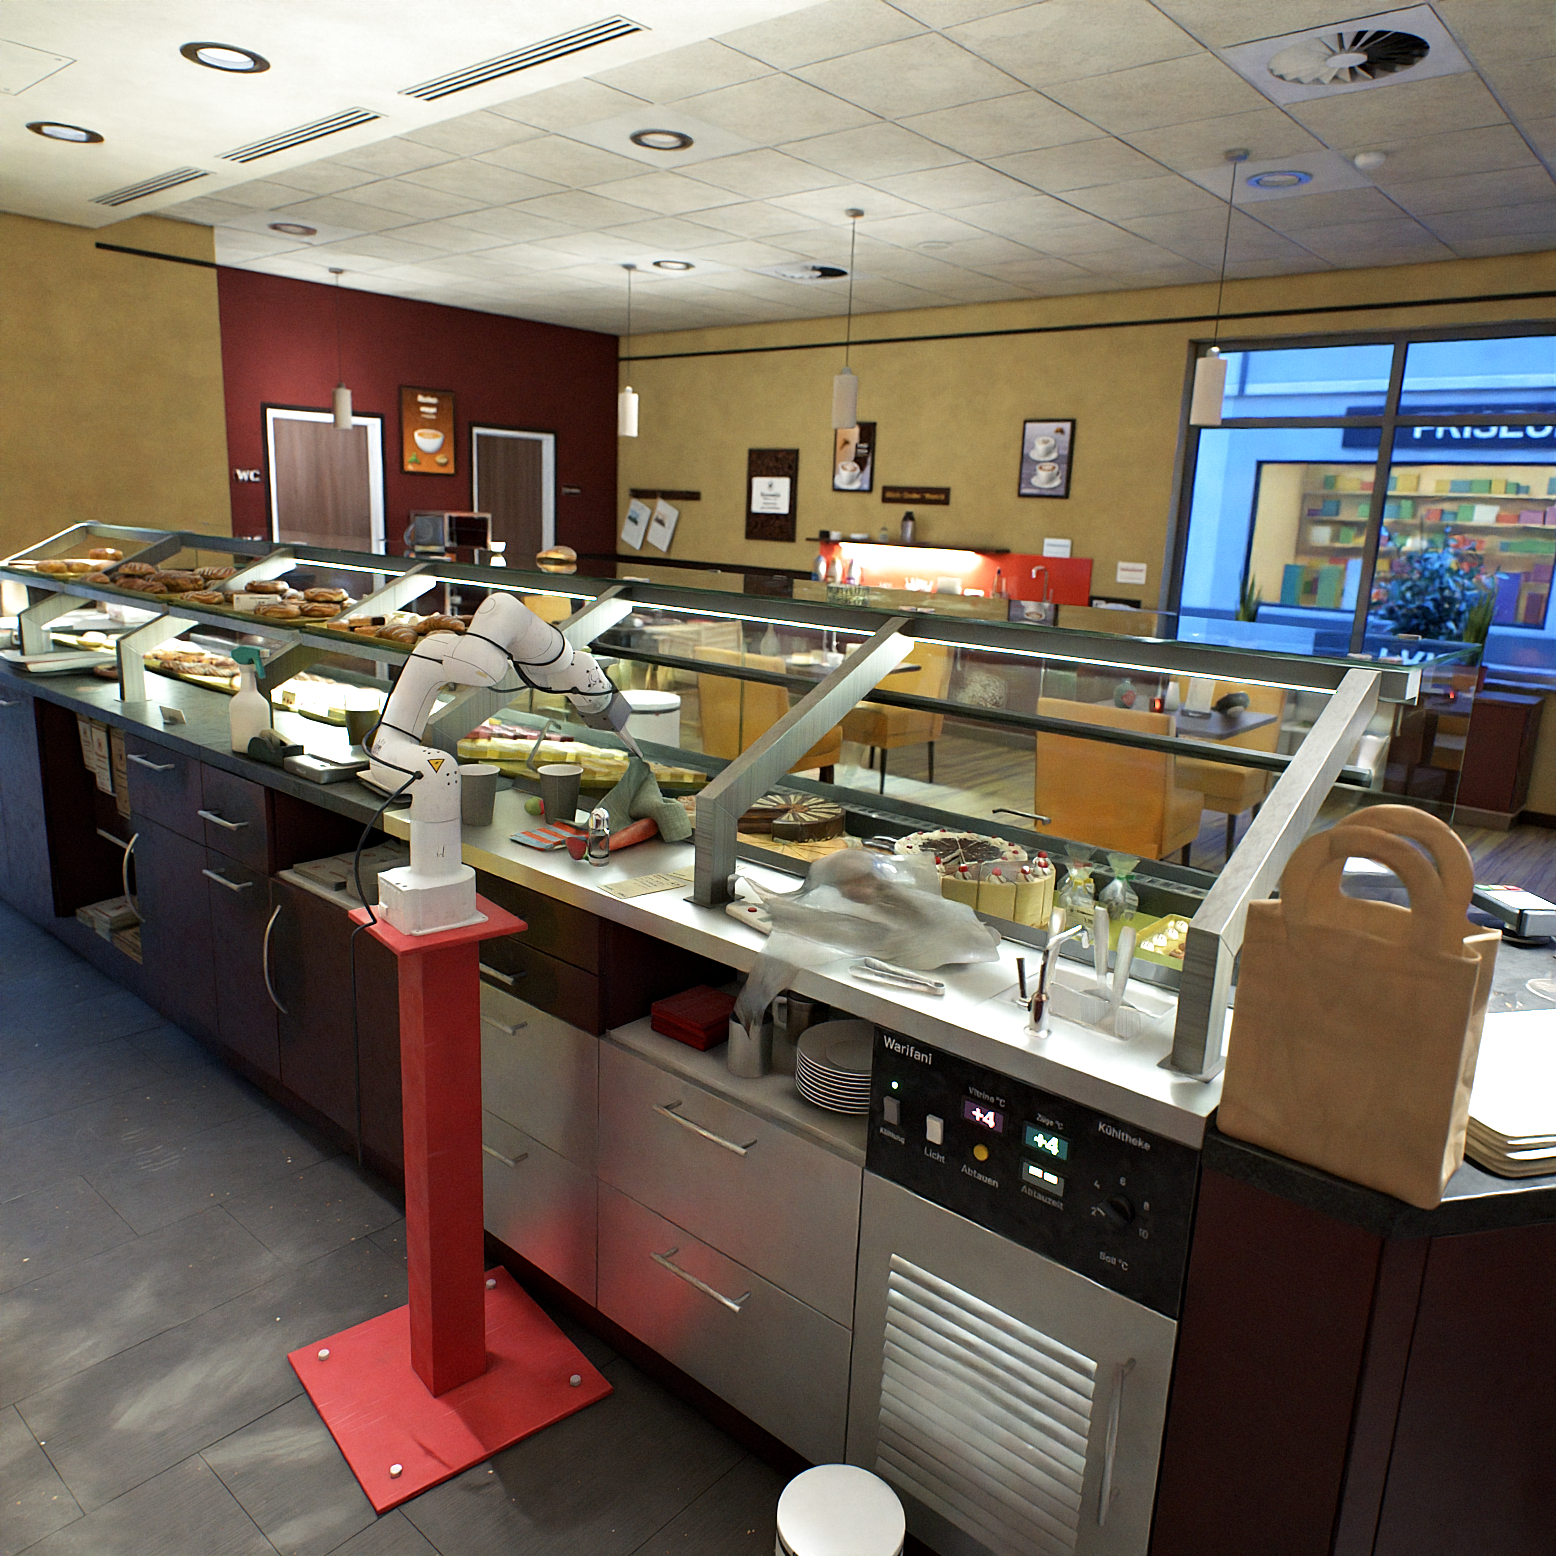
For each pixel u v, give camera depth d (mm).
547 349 10176
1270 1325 1292
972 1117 1511
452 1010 1936
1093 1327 1437
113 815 3789
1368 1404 1239
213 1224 2541
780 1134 1752
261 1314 2272
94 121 4471
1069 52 3751
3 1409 2016
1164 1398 1386
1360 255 6375
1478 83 3868
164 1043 3347
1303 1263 1258
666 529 10611
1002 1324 1520
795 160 5054
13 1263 2389
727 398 9975
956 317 8432
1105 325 7711
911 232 6276
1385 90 3964
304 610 3220
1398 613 8456
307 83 3949
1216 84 3974
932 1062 1547
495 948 2184
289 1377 2115
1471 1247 1223
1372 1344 1221
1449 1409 1270
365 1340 2196
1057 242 6368
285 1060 2852
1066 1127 1425
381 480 9222
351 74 3845
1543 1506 1344
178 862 3118
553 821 2341
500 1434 1990
